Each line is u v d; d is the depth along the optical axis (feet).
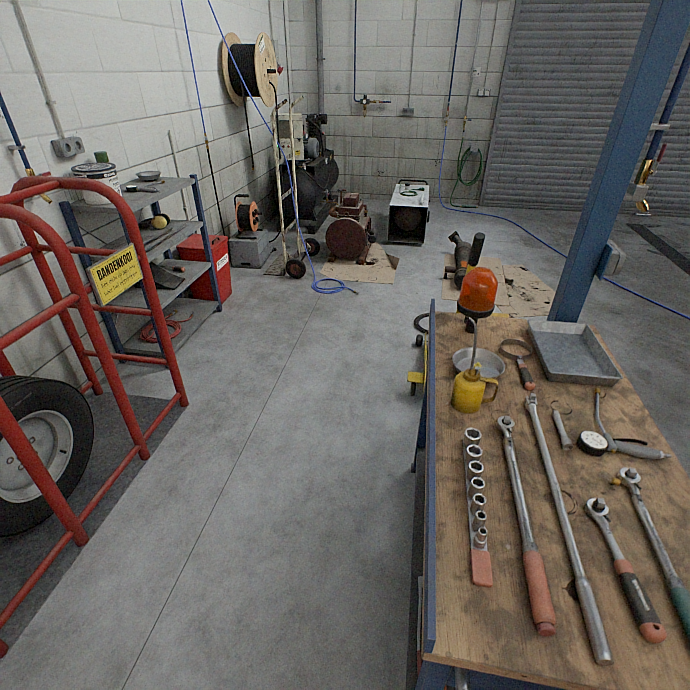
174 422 7.243
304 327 9.952
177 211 10.233
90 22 7.110
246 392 7.950
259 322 10.132
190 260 10.160
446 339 4.481
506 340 4.390
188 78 10.115
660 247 14.743
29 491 5.421
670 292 11.672
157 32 8.825
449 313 4.958
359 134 18.312
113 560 5.231
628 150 3.882
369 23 16.061
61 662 4.333
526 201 18.427
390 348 9.234
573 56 15.438
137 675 4.246
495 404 3.619
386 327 9.981
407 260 13.471
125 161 8.277
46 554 5.272
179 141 10.017
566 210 18.286
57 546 4.991
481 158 17.573
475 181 18.116
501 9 15.163
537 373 3.992
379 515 5.785
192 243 10.169
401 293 11.494
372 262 13.273
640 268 13.075
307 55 16.999
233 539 5.475
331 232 12.621
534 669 2.022
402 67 16.667
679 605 2.206
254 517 5.745
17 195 4.926
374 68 16.850
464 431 3.346
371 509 5.863
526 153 17.409
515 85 16.192
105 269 5.202
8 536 5.083
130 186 7.699
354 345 9.323
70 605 4.791
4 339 4.051
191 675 4.249
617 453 3.166
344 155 18.914
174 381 7.222
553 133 16.848
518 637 2.136
